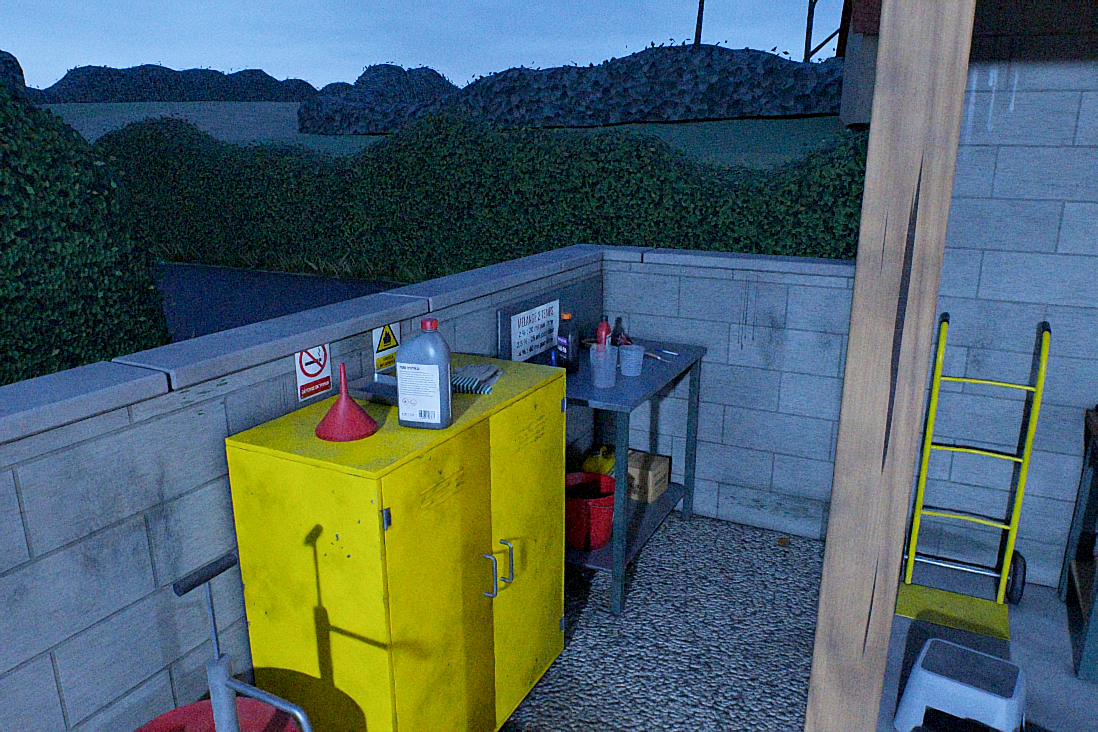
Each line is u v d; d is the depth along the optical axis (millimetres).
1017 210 3013
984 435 3261
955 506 3382
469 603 2131
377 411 2086
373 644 1827
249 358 1925
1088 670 2684
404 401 1943
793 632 2989
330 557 1821
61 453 1537
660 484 3750
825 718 1159
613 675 2744
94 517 1617
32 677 1535
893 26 905
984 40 2926
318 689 1962
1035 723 2495
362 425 1896
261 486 1870
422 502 1866
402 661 1873
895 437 1017
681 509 3986
